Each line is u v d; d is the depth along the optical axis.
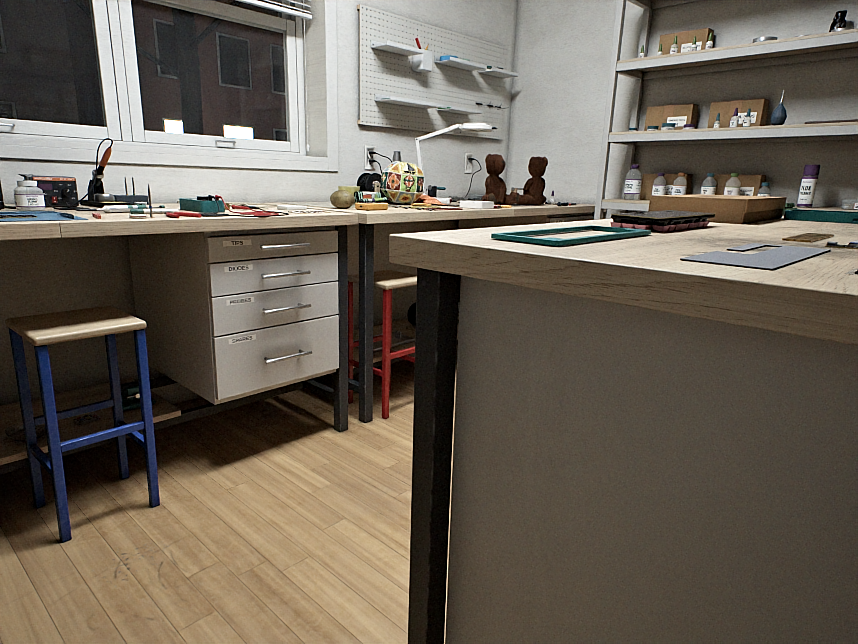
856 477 0.473
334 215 1.895
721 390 0.534
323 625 1.232
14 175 1.853
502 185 2.801
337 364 2.063
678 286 0.486
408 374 2.780
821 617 0.508
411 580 0.834
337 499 1.701
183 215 1.630
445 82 3.094
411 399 2.471
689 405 0.556
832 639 0.505
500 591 0.770
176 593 1.316
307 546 1.486
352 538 1.522
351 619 1.250
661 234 0.825
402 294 3.194
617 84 3.091
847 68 2.432
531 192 2.911
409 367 2.882
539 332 0.662
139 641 1.184
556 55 3.308
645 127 2.919
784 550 0.519
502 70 3.242
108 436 1.515
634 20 2.984
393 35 2.787
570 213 2.956
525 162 3.555
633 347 0.586
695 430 0.556
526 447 0.701
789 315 0.434
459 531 0.807
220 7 2.372
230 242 1.684
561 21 3.257
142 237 1.956
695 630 0.589
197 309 1.749
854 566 0.485
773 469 0.514
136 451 1.959
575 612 0.689
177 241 1.771
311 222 1.836
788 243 0.740
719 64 2.725
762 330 0.503
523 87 3.486
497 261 0.613
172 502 1.667
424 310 0.730
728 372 0.527
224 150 2.488
